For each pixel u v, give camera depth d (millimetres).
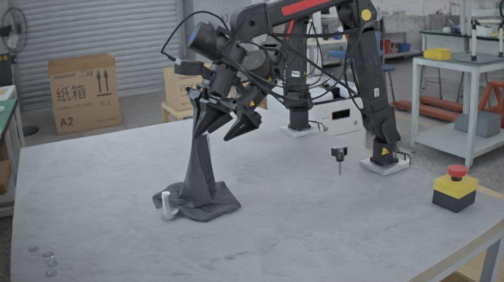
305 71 1309
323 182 971
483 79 5997
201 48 829
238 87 1037
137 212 851
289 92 1303
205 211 852
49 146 1301
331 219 797
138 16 5860
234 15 862
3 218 2295
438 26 8469
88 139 1370
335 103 2770
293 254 685
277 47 1102
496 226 704
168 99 3252
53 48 5366
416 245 674
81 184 995
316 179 991
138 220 817
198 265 661
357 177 985
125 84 5955
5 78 4962
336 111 2785
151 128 1479
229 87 853
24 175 1045
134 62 5951
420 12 8519
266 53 1059
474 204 789
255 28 839
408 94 5243
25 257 652
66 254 676
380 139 1013
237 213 843
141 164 1131
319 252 686
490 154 3031
